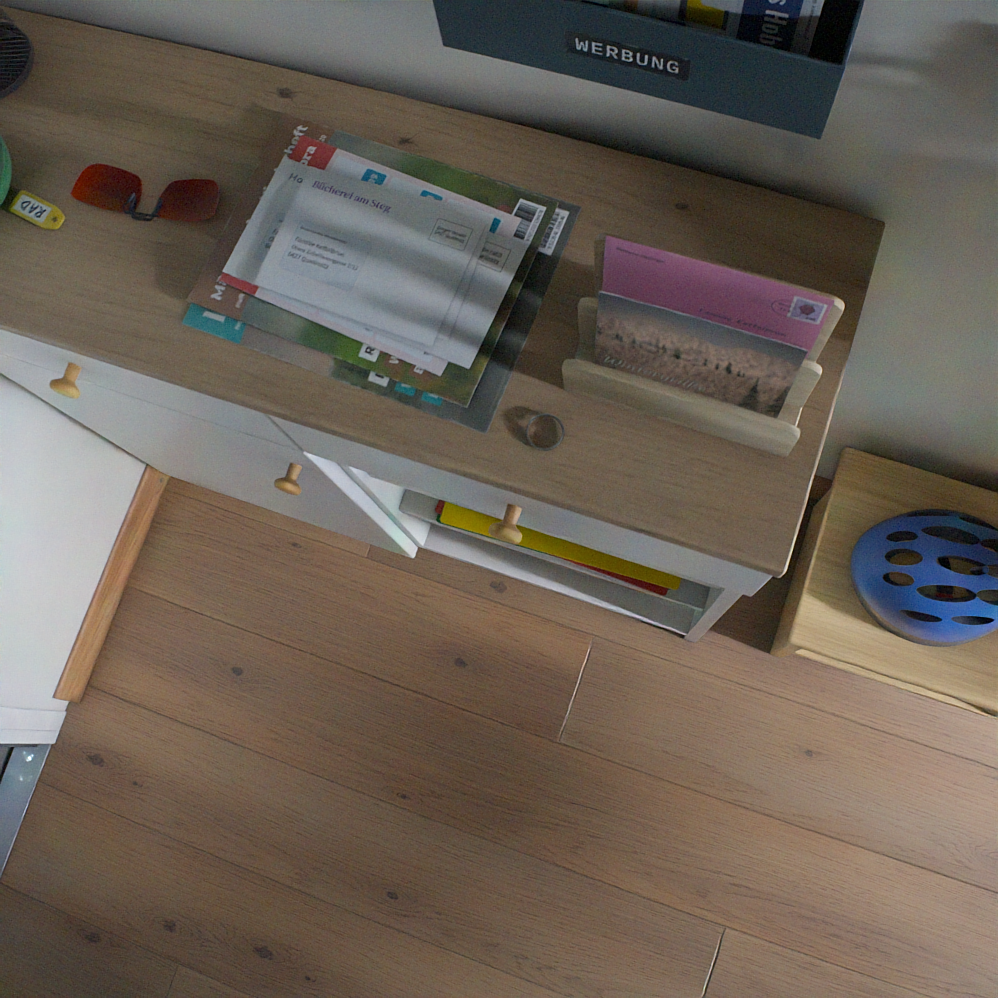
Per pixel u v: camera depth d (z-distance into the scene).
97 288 0.894
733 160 0.858
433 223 0.851
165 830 1.629
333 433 0.858
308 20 0.868
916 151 0.760
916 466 1.399
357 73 0.926
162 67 0.939
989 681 1.267
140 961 1.588
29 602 1.495
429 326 0.831
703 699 1.590
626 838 1.557
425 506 1.391
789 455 0.800
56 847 1.641
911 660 1.283
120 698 1.685
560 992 1.518
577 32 0.662
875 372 1.159
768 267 0.835
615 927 1.530
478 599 1.660
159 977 1.580
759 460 0.802
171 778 1.647
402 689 1.641
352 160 0.879
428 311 0.834
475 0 0.665
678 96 0.691
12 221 0.919
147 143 0.922
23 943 1.612
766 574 0.825
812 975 1.486
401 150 0.891
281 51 0.931
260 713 1.655
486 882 1.563
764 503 0.794
